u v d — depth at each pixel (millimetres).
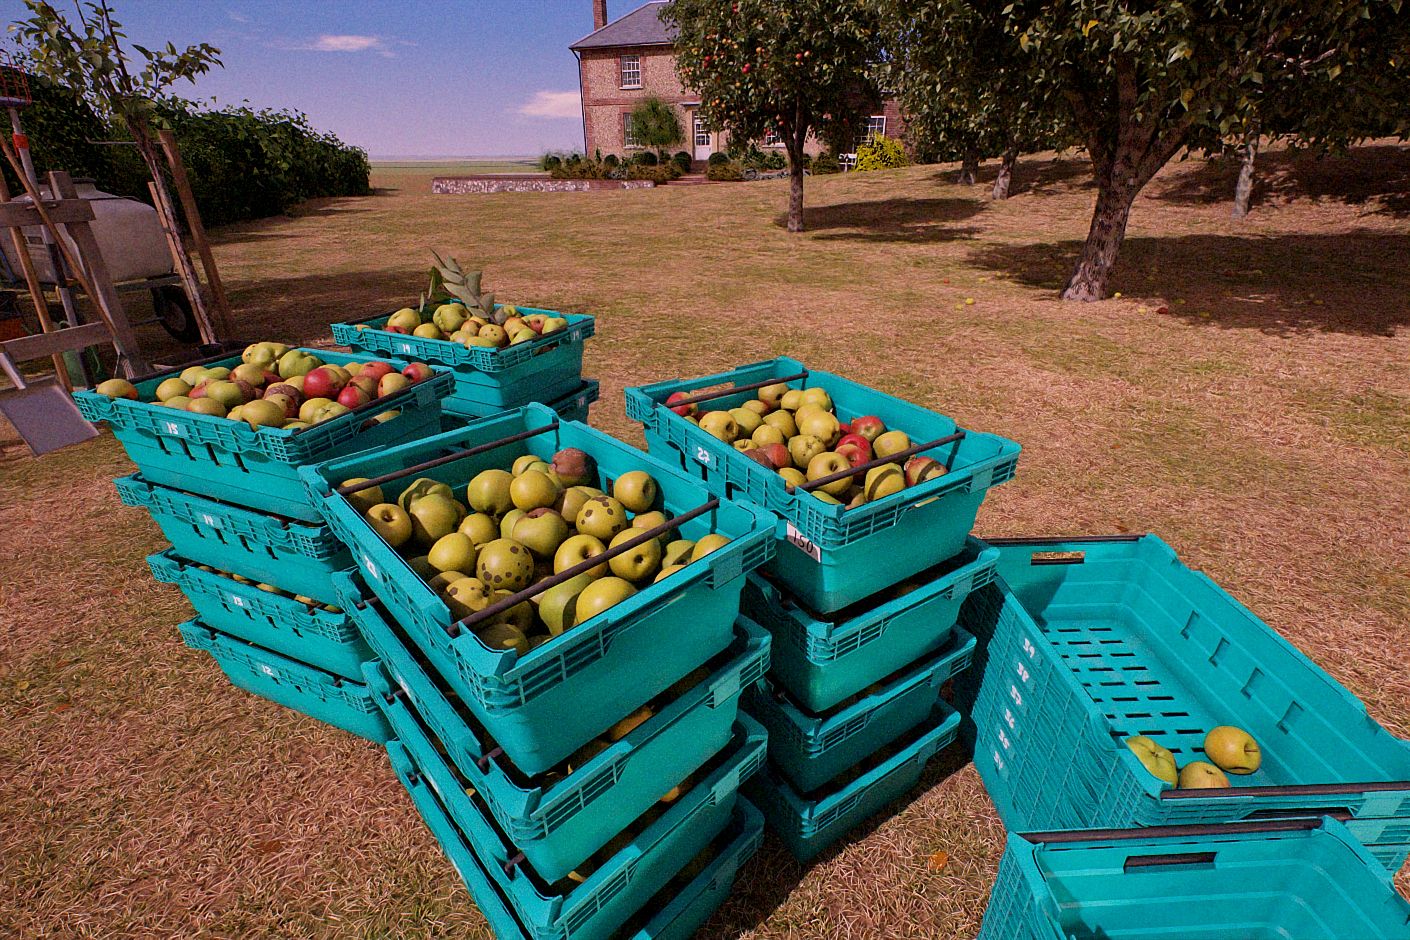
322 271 7148
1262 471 2637
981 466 952
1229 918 802
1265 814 834
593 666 692
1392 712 1500
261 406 1118
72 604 1898
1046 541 1327
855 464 1059
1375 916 707
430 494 989
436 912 1129
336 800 1326
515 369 1609
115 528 2302
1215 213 9747
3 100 2819
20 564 2080
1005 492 2472
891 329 4707
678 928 1027
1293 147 3972
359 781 1365
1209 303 5364
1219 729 1045
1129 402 3338
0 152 7324
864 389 1244
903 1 4892
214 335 3949
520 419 1170
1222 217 9549
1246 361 3903
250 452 1152
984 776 1331
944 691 1568
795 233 10079
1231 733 1027
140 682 1619
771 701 1058
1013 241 8464
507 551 803
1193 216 9779
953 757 1401
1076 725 955
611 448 1019
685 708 797
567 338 1725
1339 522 2257
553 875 784
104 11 3191
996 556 1076
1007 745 1158
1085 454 2785
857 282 6304
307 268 7351
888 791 1260
